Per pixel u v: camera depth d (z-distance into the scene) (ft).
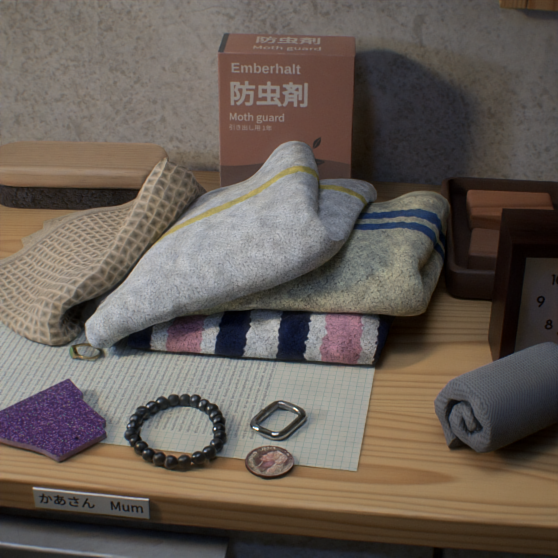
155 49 3.308
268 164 2.795
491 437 2.184
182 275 2.516
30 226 3.142
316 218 2.485
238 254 2.500
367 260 2.553
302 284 2.545
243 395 2.460
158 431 2.347
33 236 3.054
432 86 3.262
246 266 2.490
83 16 3.283
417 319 2.739
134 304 2.522
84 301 2.652
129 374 2.524
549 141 3.298
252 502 2.169
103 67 3.354
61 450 2.260
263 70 3.037
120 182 3.164
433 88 3.264
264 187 2.670
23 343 2.627
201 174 3.444
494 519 2.124
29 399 2.384
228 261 2.501
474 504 2.160
